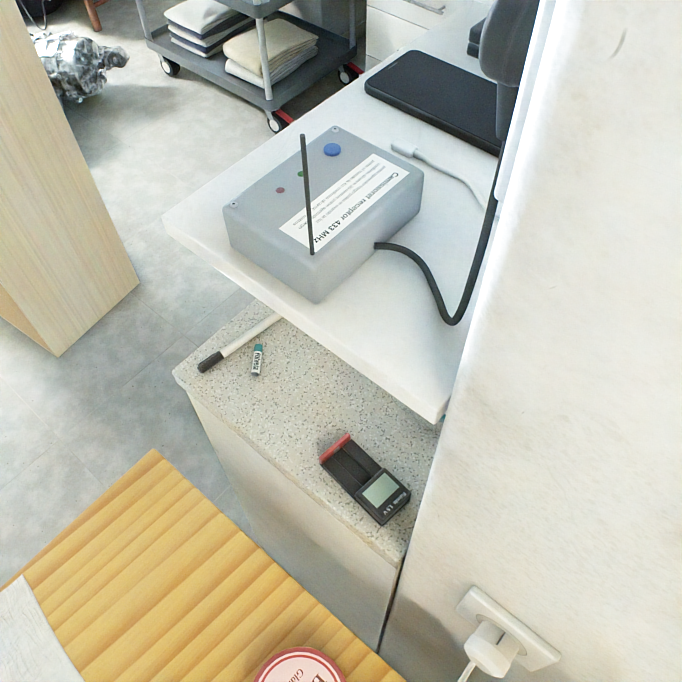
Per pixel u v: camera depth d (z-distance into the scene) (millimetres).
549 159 176
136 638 667
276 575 704
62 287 1666
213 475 1565
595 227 180
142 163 2270
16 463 1590
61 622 677
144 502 756
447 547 473
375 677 642
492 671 477
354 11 2280
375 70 518
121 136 2367
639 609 323
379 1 1960
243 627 672
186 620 677
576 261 194
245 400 723
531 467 301
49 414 1673
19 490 1547
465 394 299
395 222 393
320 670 612
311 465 675
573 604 380
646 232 169
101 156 2300
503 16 202
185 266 1972
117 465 1584
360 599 923
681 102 139
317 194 375
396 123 475
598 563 320
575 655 440
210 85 2551
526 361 247
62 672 646
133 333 1825
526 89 186
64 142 1449
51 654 657
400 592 701
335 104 490
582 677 463
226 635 668
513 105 235
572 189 177
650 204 163
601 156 163
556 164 175
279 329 781
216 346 768
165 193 2173
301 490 691
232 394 728
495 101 475
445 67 503
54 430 1644
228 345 755
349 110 486
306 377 740
